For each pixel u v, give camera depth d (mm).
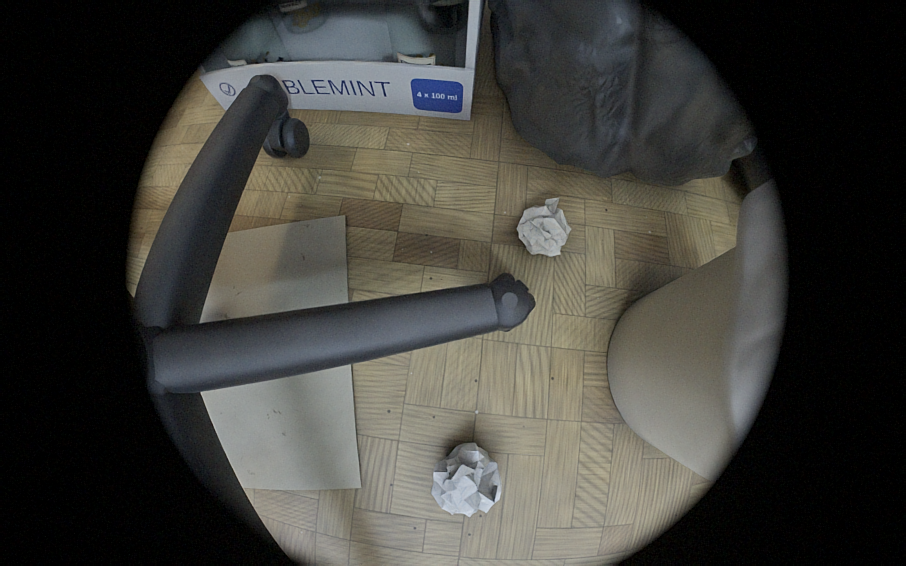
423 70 316
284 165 364
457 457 257
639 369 236
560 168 371
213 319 308
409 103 368
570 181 367
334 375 297
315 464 272
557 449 285
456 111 374
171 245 199
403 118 386
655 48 174
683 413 176
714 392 146
